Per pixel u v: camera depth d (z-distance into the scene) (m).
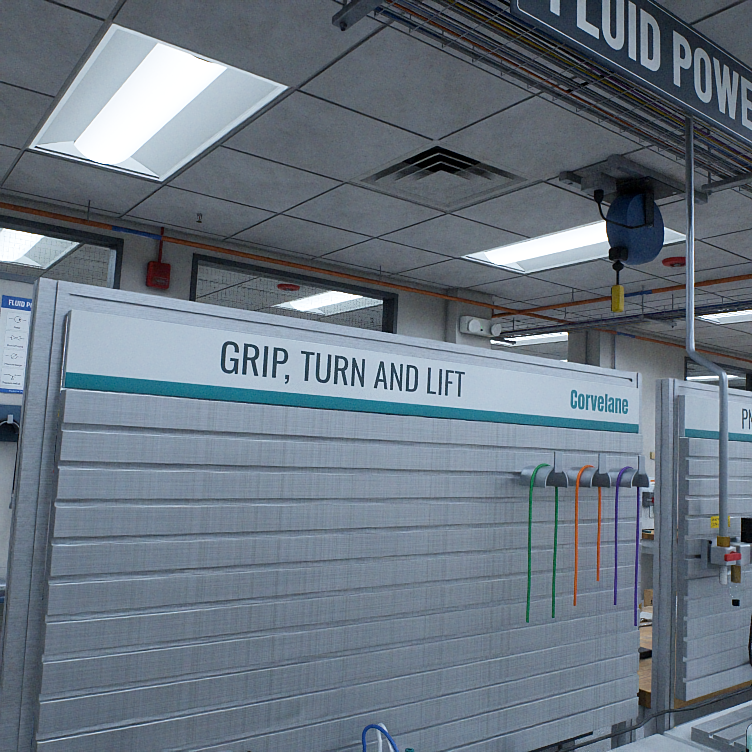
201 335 1.095
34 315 0.987
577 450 1.593
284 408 1.158
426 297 5.224
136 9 1.972
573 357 6.410
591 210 3.446
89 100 2.663
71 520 0.959
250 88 2.486
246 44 2.130
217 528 1.080
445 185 3.236
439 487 1.340
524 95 2.358
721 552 1.808
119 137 2.878
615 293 2.949
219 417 1.092
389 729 1.243
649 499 6.121
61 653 0.951
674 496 1.844
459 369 1.402
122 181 3.353
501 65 1.853
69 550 0.955
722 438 1.852
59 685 0.938
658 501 1.849
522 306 5.830
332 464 1.206
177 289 4.128
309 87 2.375
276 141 2.824
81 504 0.977
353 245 4.275
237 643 1.088
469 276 4.901
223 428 1.095
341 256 4.534
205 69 2.314
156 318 1.076
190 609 1.055
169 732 1.019
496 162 2.944
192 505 1.066
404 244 4.194
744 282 4.676
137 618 1.003
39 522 0.965
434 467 1.335
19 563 0.947
